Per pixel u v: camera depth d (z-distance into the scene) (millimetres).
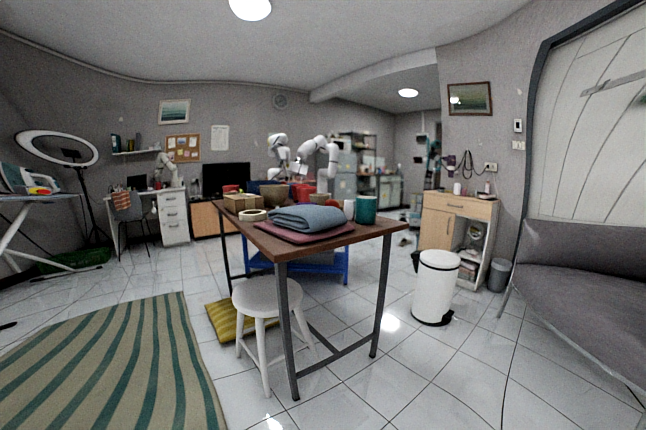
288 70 2689
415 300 1320
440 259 1202
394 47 1917
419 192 4935
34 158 1644
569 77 1101
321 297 1591
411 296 1579
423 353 1001
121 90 1933
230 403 671
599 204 1069
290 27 1568
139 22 1297
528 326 1019
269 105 3311
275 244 584
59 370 759
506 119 1383
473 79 1522
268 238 631
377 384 832
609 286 673
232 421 598
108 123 1925
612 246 799
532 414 621
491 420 597
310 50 2111
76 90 1768
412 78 2772
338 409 700
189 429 560
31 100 1673
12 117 1611
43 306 1136
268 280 949
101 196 2018
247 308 733
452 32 1405
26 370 782
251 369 895
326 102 3936
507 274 1414
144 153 2300
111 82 1877
